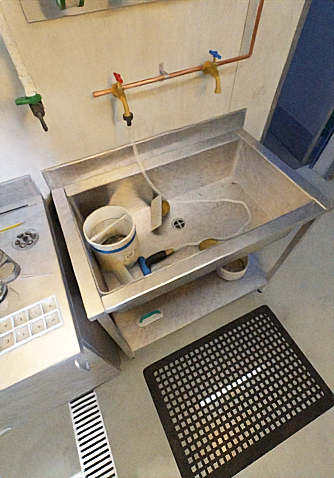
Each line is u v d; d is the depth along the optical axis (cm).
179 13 79.6
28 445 124.5
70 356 67.3
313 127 215.8
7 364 66.6
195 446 121.3
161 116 104.1
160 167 113.5
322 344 146.7
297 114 229.8
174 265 82.3
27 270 83.2
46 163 97.4
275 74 113.7
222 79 103.8
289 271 175.1
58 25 69.2
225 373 139.0
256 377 138.1
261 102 122.5
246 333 151.0
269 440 121.5
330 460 117.2
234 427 125.0
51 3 64.0
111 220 108.0
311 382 135.0
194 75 97.2
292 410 128.1
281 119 251.6
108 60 80.7
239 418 127.7
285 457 118.4
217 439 122.5
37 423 129.6
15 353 68.1
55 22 68.4
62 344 69.0
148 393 135.6
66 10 66.2
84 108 88.4
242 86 110.7
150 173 113.5
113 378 140.4
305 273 173.7
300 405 129.2
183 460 118.4
